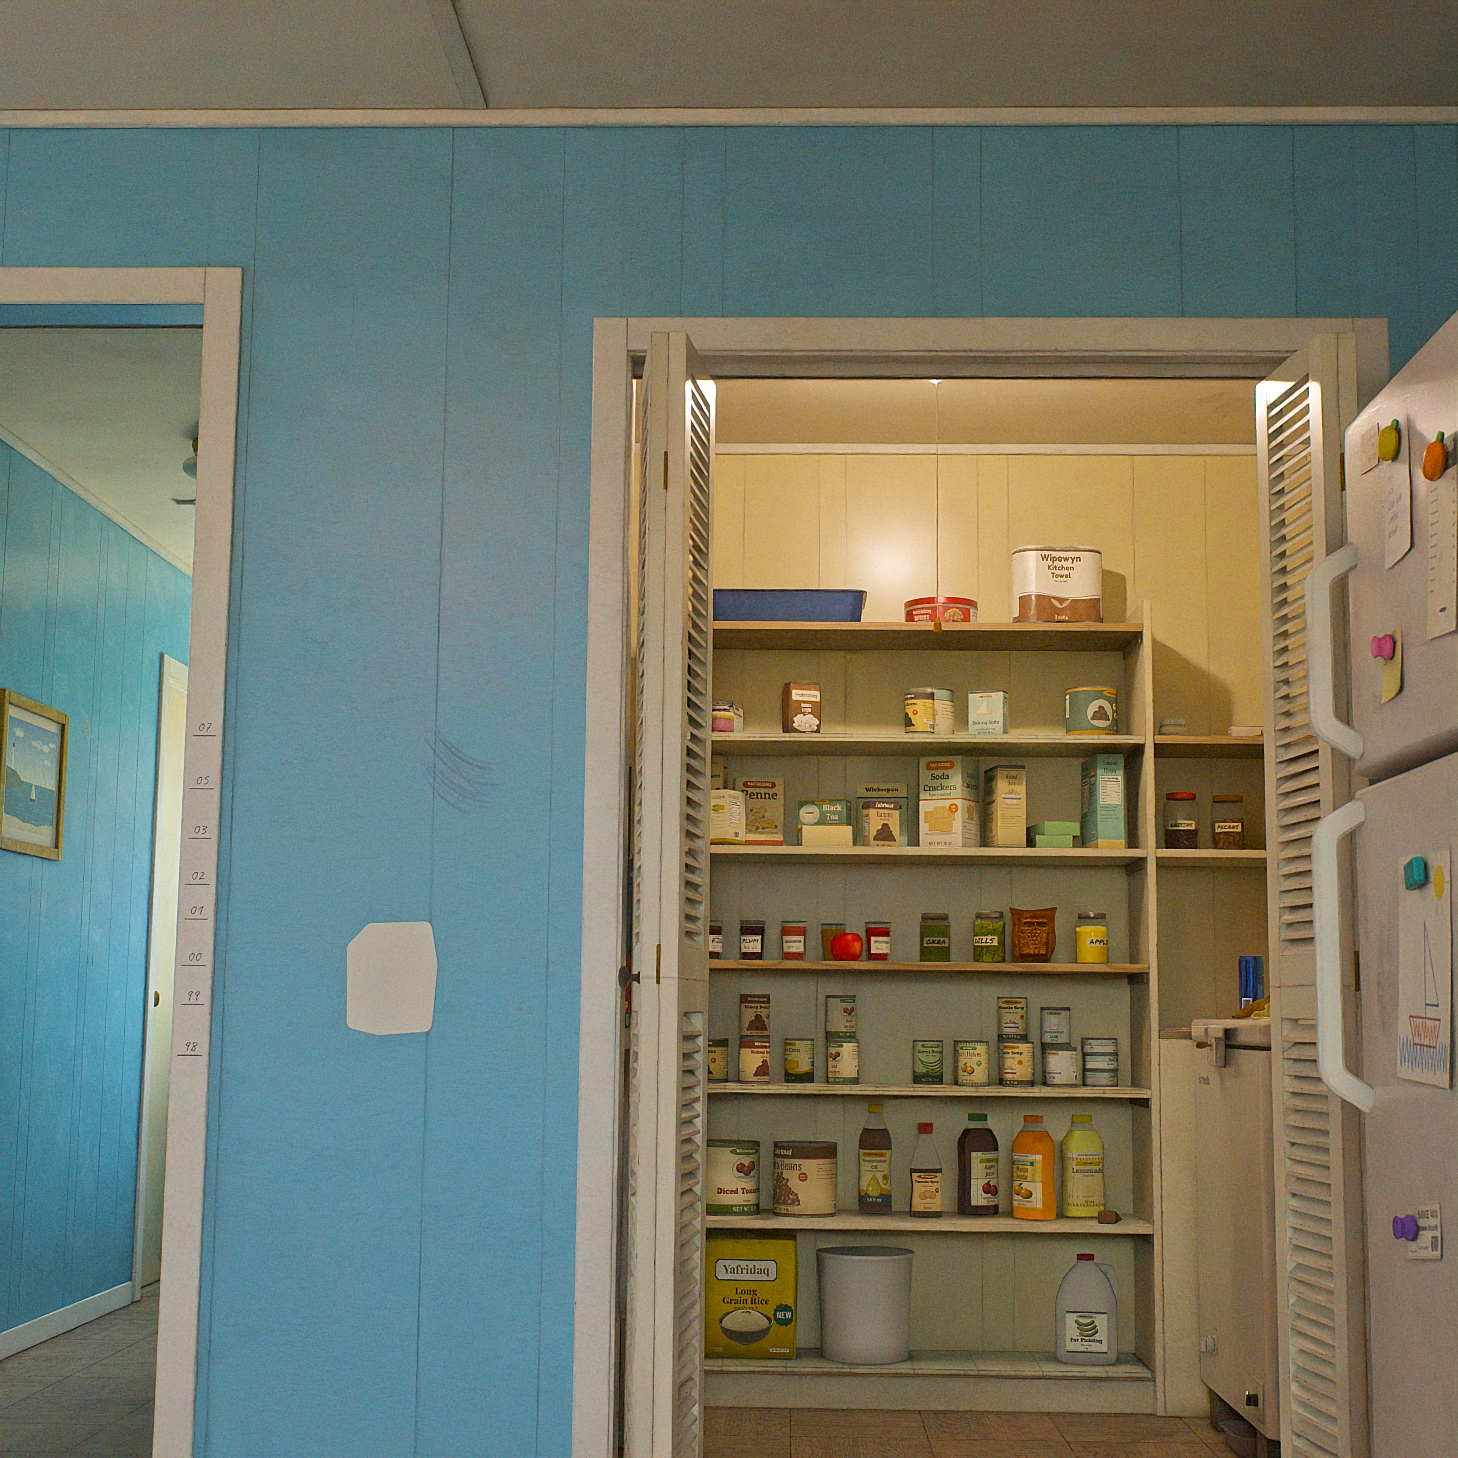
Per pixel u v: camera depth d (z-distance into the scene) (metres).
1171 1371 5.001
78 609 6.200
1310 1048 3.273
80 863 6.232
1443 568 2.259
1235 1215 4.578
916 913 5.476
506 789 3.433
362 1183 3.355
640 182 3.564
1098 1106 5.396
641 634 3.482
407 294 3.550
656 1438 3.081
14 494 5.684
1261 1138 4.339
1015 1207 5.164
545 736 3.442
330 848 3.429
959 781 5.277
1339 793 3.175
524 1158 3.353
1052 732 5.528
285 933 3.412
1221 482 5.603
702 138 3.571
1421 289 3.498
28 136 3.608
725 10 3.220
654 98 3.531
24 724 5.743
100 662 6.401
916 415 5.372
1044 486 5.616
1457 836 2.212
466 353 3.533
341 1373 3.317
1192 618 5.557
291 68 3.434
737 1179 5.175
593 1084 3.353
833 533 5.617
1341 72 3.407
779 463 5.647
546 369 3.525
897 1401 5.040
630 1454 3.257
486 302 3.544
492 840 3.422
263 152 3.591
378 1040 3.385
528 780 3.434
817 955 5.470
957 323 3.502
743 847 5.200
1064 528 5.599
